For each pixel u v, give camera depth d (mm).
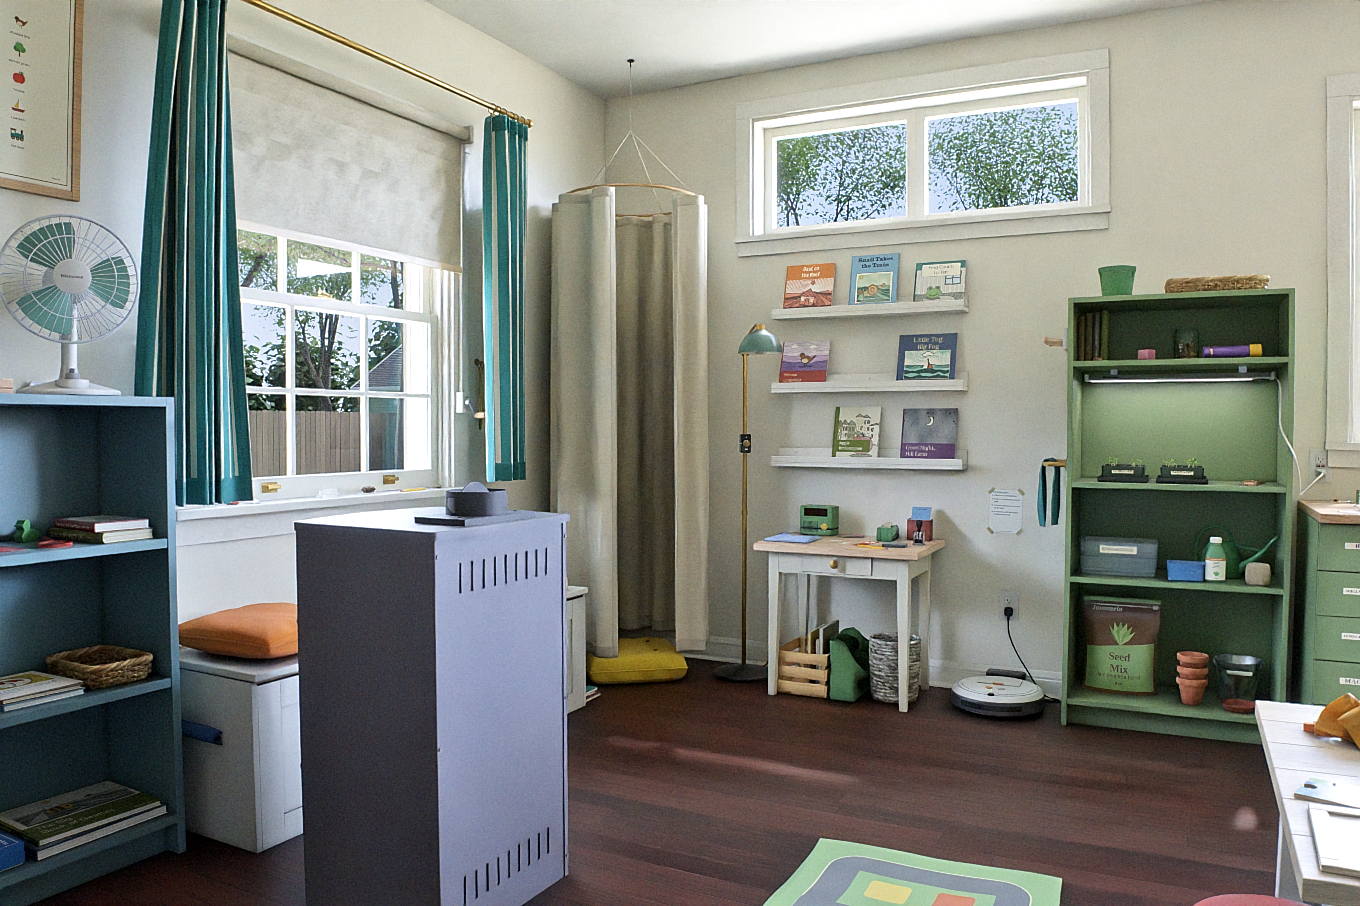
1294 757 1443
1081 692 3482
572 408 3982
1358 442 3293
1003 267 3811
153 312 2426
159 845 2346
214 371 2578
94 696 2158
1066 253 3701
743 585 4133
